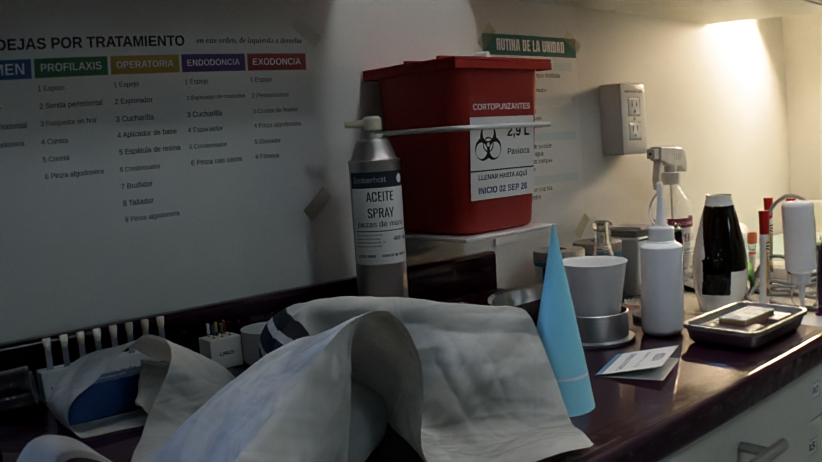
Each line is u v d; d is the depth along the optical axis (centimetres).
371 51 104.7
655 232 82.5
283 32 96.1
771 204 127.1
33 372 75.9
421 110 97.8
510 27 120.9
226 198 92.7
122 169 84.4
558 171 129.3
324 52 100.1
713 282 111.2
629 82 140.9
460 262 111.9
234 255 93.8
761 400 69.5
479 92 95.2
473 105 94.7
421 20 109.8
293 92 97.5
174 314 85.8
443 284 110.2
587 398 62.9
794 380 79.5
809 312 109.1
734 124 166.2
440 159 97.0
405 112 99.9
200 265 91.1
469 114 94.6
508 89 98.2
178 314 86.0
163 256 88.1
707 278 111.7
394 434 61.1
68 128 80.2
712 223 111.4
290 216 98.4
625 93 132.8
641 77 143.2
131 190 85.2
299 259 99.6
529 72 100.3
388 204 92.7
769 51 176.3
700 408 62.3
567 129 130.2
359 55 103.5
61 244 80.6
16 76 76.3
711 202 111.9
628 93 133.4
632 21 140.9
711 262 111.1
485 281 115.2
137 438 62.5
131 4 83.7
